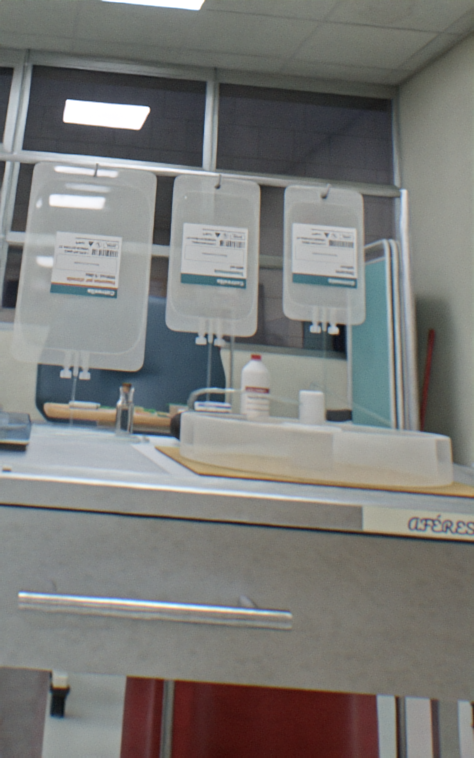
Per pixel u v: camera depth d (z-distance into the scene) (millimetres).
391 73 5156
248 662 585
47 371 3857
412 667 590
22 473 614
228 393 4592
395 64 5026
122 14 4657
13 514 609
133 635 586
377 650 592
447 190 4539
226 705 1146
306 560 610
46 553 601
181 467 753
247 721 1135
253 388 2884
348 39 4727
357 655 590
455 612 604
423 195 4817
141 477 652
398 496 673
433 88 4857
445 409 4276
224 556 608
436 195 4658
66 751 2117
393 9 4316
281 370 4654
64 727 2258
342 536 617
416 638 596
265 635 591
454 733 1004
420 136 4950
